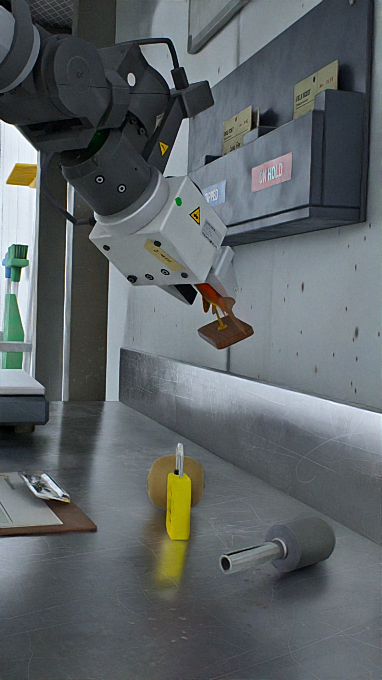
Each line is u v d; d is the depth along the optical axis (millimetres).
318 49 895
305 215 792
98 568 567
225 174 1019
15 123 650
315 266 912
